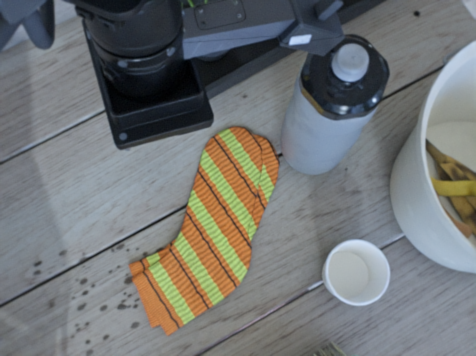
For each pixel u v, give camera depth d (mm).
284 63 600
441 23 612
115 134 338
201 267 537
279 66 599
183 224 549
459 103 538
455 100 527
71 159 573
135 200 562
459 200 551
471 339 529
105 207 561
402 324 533
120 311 535
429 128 580
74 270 545
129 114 324
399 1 619
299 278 543
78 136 579
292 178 568
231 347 527
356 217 558
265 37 332
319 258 548
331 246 551
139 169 571
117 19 251
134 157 574
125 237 558
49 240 552
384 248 552
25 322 533
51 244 551
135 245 551
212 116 346
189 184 567
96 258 548
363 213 559
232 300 538
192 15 324
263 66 586
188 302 529
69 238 553
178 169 571
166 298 529
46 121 583
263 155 570
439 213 393
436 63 600
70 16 609
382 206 561
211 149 570
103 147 576
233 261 539
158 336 530
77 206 561
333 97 381
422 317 534
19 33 590
